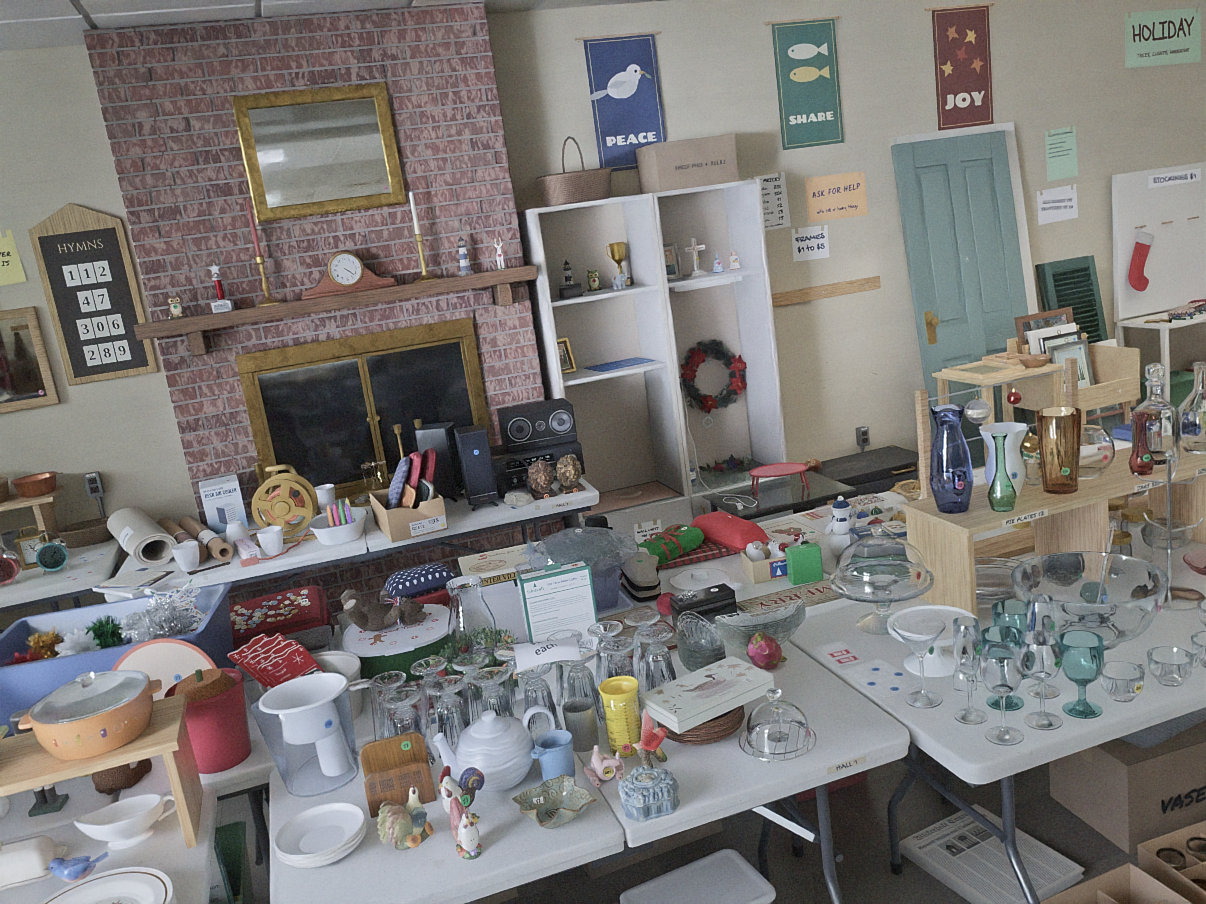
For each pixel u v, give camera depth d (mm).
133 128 3971
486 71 4368
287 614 2723
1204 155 6076
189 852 1896
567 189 4558
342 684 2089
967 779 1852
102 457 4422
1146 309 6048
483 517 3841
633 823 1796
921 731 1964
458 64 4321
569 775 1956
